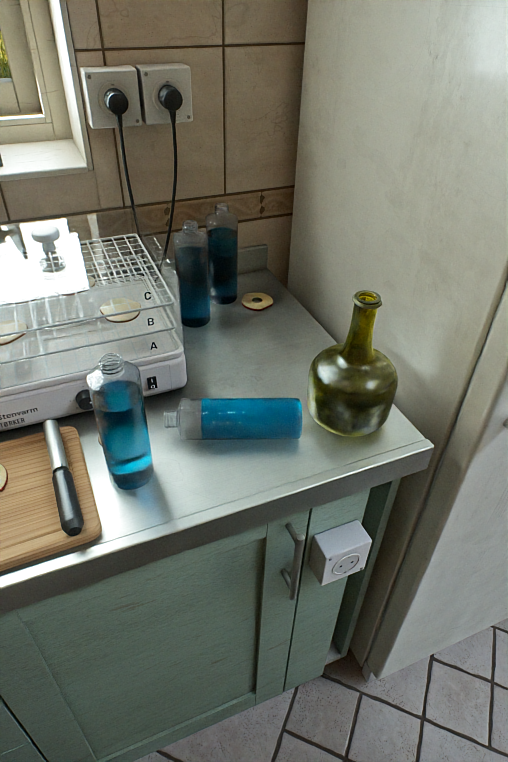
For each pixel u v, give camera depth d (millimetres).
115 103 823
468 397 741
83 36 821
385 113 766
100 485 702
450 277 719
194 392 855
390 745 1246
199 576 790
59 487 646
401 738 1258
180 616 840
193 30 874
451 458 808
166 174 999
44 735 887
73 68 837
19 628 680
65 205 961
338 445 769
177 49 882
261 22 907
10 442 735
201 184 1037
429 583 1009
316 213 1022
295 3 909
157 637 852
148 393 820
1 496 663
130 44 851
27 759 916
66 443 739
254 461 741
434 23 644
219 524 672
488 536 982
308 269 1108
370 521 972
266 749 1235
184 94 885
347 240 940
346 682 1352
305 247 1098
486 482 836
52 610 685
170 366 804
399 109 737
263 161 1058
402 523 988
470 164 642
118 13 821
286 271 1244
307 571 902
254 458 746
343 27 811
